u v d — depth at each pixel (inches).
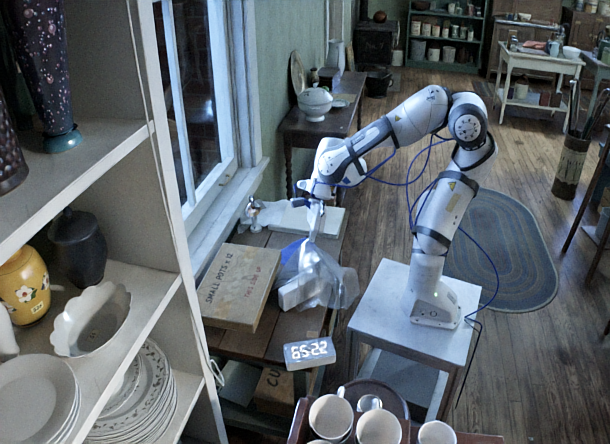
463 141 42.79
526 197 128.82
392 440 29.81
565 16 225.53
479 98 44.77
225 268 57.31
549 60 162.49
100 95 25.26
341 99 103.48
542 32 217.16
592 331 82.88
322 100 91.08
